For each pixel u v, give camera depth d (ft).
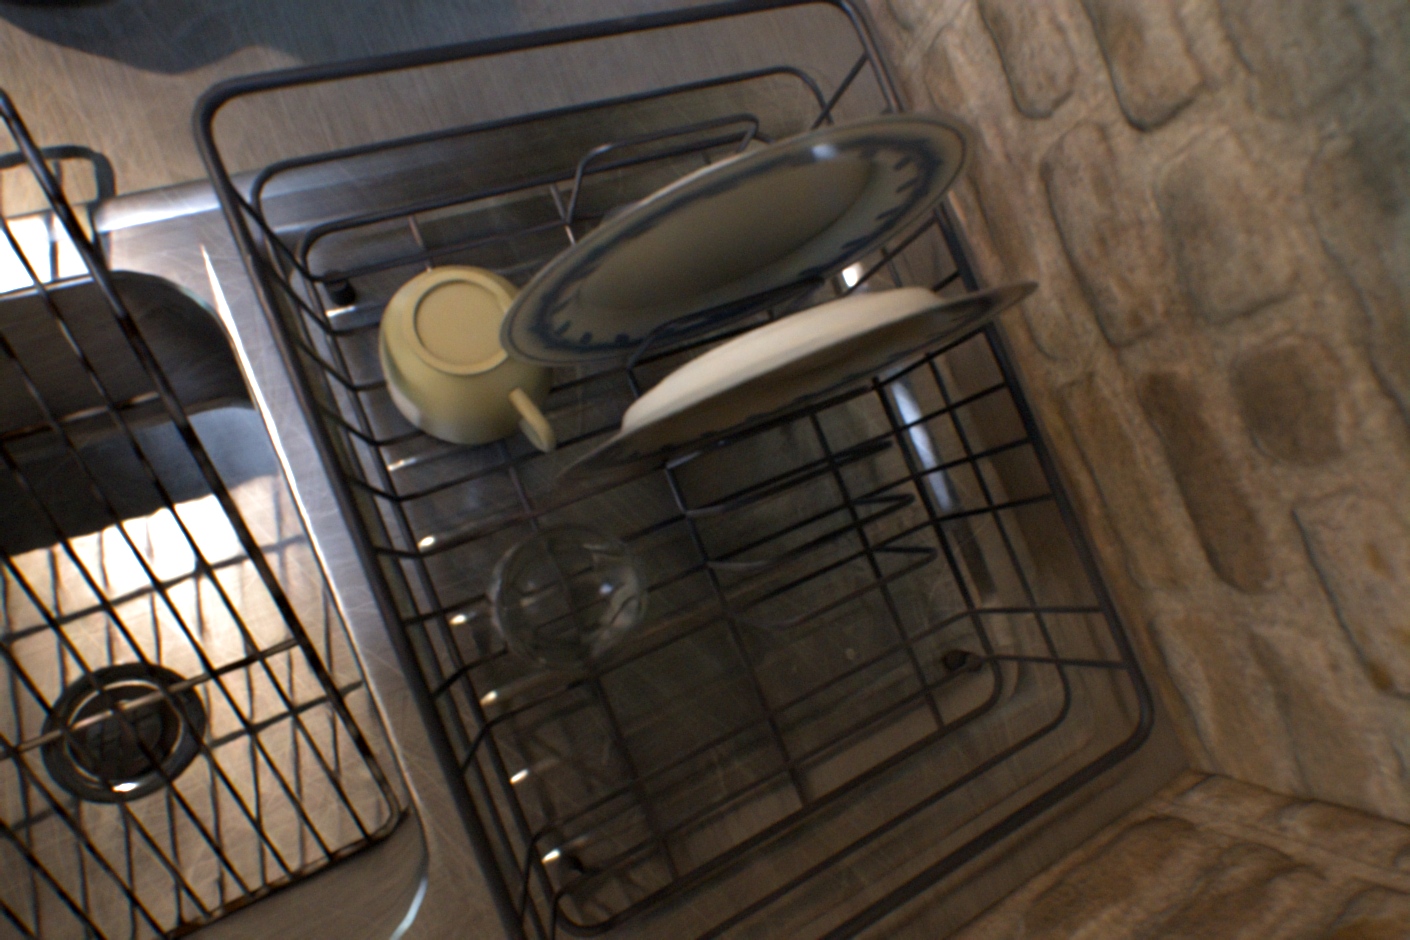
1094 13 1.223
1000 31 1.390
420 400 1.053
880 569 1.470
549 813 1.228
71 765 1.487
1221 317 1.214
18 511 1.525
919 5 1.544
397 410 1.253
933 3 1.528
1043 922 1.343
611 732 1.267
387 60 0.918
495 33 1.390
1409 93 0.915
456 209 1.328
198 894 1.517
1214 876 1.291
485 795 0.974
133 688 1.536
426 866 1.151
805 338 0.757
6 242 1.107
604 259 0.806
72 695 1.502
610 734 1.266
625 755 1.205
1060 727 1.511
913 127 0.759
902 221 1.112
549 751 1.242
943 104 1.587
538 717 1.245
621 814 1.258
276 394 1.184
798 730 1.363
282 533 1.658
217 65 1.240
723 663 1.350
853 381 1.264
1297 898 1.182
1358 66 0.946
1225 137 1.108
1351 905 1.125
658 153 1.369
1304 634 1.284
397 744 1.160
